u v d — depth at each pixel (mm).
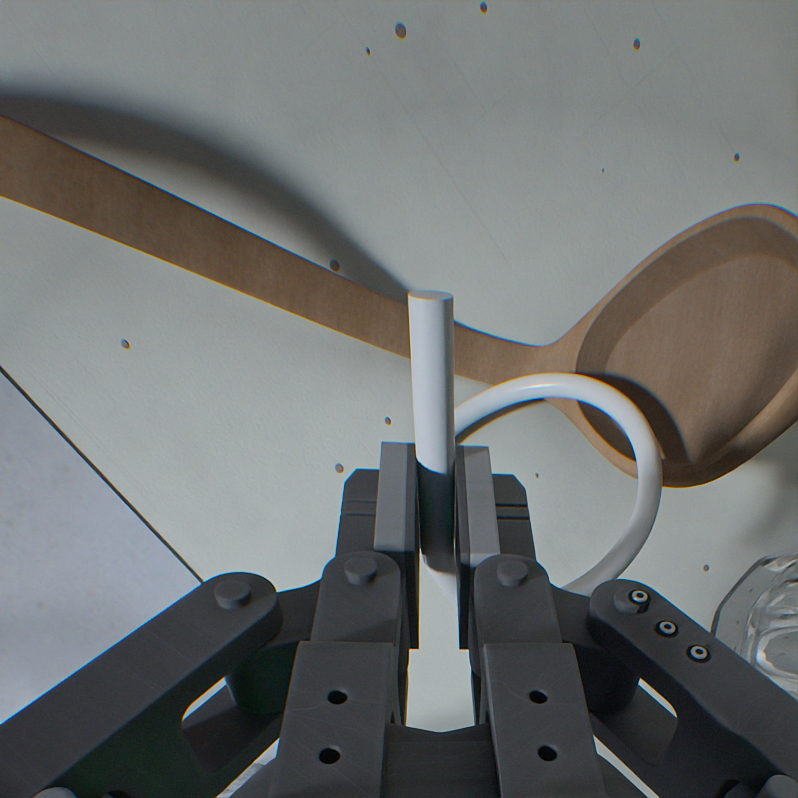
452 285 226
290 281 199
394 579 101
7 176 163
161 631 90
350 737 76
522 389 223
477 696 114
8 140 161
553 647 88
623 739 111
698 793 102
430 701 259
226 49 201
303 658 83
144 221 177
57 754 77
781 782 84
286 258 197
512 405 238
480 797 80
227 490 230
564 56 214
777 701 93
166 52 199
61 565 227
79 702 82
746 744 88
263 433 228
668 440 215
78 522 225
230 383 223
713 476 197
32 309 209
